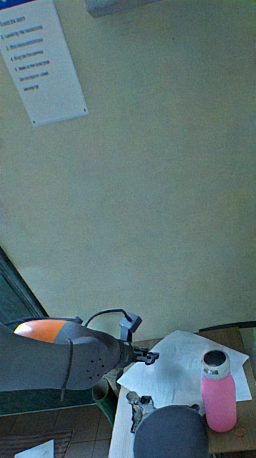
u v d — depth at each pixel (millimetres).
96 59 592
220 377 454
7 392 1521
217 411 518
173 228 871
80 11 543
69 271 970
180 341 831
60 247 903
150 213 834
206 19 557
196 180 773
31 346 377
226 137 702
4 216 823
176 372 739
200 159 736
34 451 1477
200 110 661
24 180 755
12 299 1049
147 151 717
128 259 945
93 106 648
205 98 645
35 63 591
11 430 1616
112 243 900
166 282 1021
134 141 701
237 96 645
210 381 466
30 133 680
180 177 765
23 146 699
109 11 525
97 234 875
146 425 384
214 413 527
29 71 599
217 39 577
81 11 543
